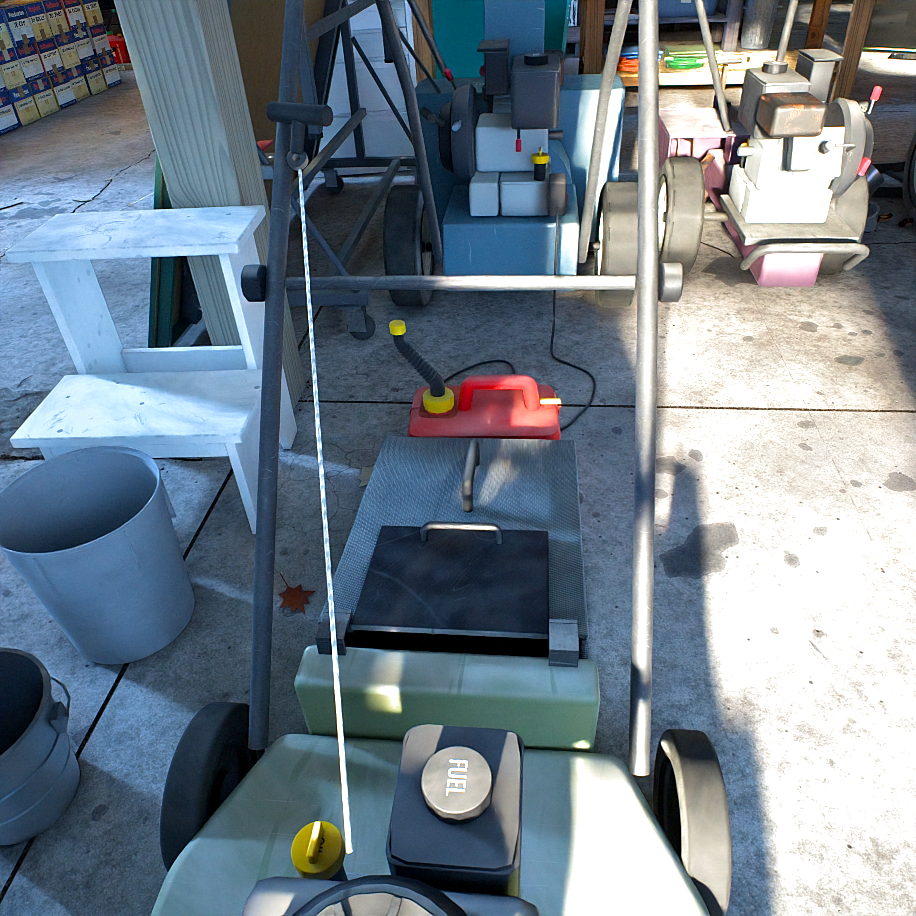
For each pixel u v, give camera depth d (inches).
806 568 48.14
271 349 32.66
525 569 35.42
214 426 47.18
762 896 32.54
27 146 151.82
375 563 36.19
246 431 47.41
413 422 50.13
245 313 50.62
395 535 38.09
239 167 52.82
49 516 44.59
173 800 29.98
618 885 27.30
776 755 37.86
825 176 60.91
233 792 31.07
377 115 117.82
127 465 45.03
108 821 36.62
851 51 141.96
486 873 20.12
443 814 20.71
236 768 35.34
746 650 43.19
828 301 78.68
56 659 44.90
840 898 32.30
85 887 34.11
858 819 35.03
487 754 22.76
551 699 30.18
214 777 31.35
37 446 47.37
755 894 32.62
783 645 43.34
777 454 57.91
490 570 35.44
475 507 40.74
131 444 47.07
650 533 30.67
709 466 57.10
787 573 47.87
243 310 50.22
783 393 64.81
